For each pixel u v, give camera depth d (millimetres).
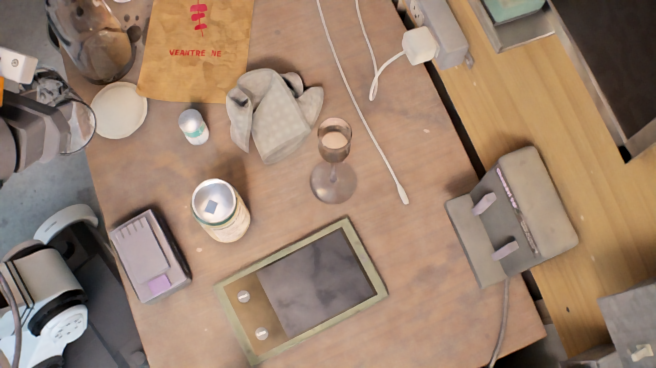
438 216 886
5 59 515
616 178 539
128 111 910
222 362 832
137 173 907
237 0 984
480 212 777
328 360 833
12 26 2000
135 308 853
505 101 721
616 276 598
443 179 901
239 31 968
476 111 824
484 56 731
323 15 976
